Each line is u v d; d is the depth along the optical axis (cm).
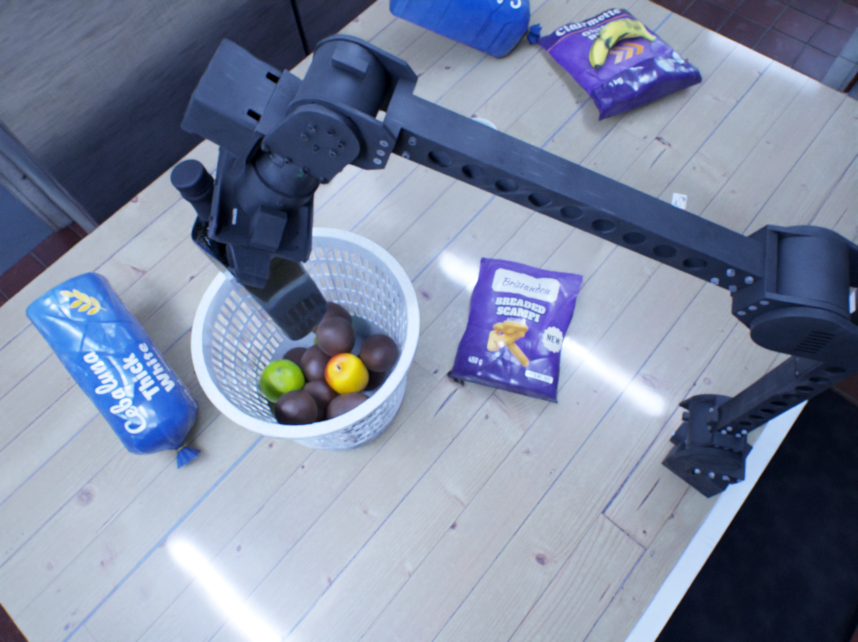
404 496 97.5
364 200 122.5
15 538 97.9
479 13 125.5
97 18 113.4
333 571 93.3
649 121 127.2
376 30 143.0
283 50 154.4
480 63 136.8
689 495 95.2
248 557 94.8
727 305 108.6
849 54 193.7
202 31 132.8
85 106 121.6
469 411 102.9
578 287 108.0
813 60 236.3
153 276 117.5
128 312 98.1
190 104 44.7
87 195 133.8
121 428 92.3
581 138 126.2
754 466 96.9
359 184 124.2
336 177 125.3
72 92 117.8
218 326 112.2
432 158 46.7
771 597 157.8
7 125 111.8
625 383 103.5
